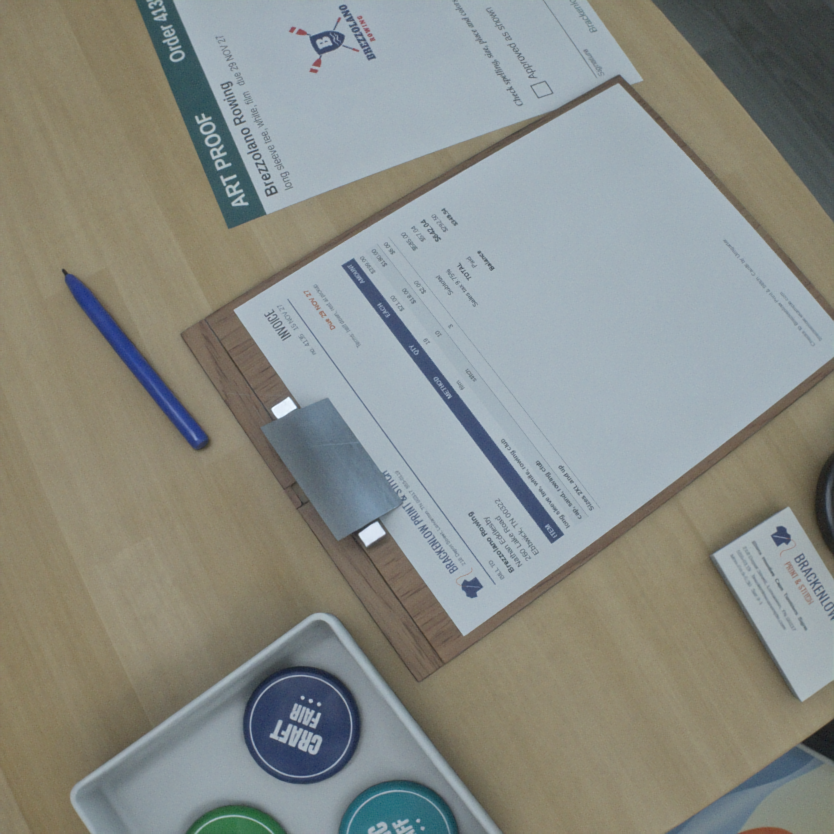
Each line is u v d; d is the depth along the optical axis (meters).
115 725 0.360
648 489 0.392
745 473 0.398
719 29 1.614
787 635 0.367
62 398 0.403
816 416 0.407
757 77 1.580
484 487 0.391
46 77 0.459
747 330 0.415
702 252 0.427
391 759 0.356
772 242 0.430
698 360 0.410
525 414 0.401
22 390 0.404
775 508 0.393
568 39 0.470
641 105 0.453
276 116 0.451
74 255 0.425
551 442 0.397
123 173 0.440
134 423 0.400
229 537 0.385
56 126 0.448
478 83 0.459
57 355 0.409
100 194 0.436
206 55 0.463
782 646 0.366
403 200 0.432
